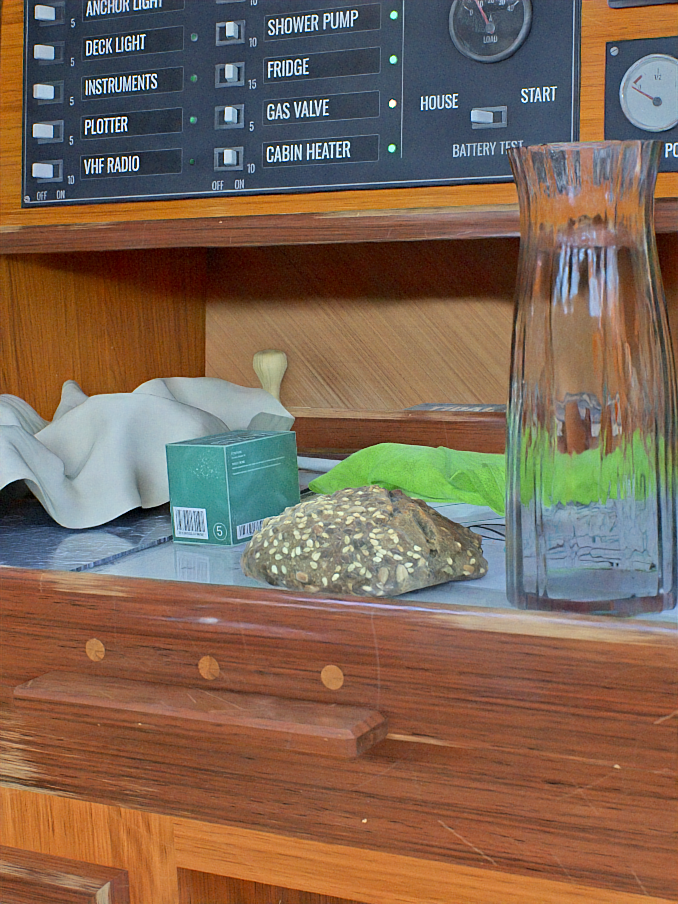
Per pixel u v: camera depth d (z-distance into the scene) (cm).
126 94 122.5
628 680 58.8
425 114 110.5
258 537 77.4
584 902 63.2
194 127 119.6
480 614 61.6
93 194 124.2
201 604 67.5
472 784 64.8
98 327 142.0
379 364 147.7
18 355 132.5
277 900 81.1
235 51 117.7
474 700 61.9
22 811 76.9
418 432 120.7
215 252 155.9
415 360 145.9
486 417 118.0
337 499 77.6
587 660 59.4
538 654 60.3
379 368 147.7
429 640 62.5
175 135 120.4
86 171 124.5
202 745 71.1
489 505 93.1
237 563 84.2
